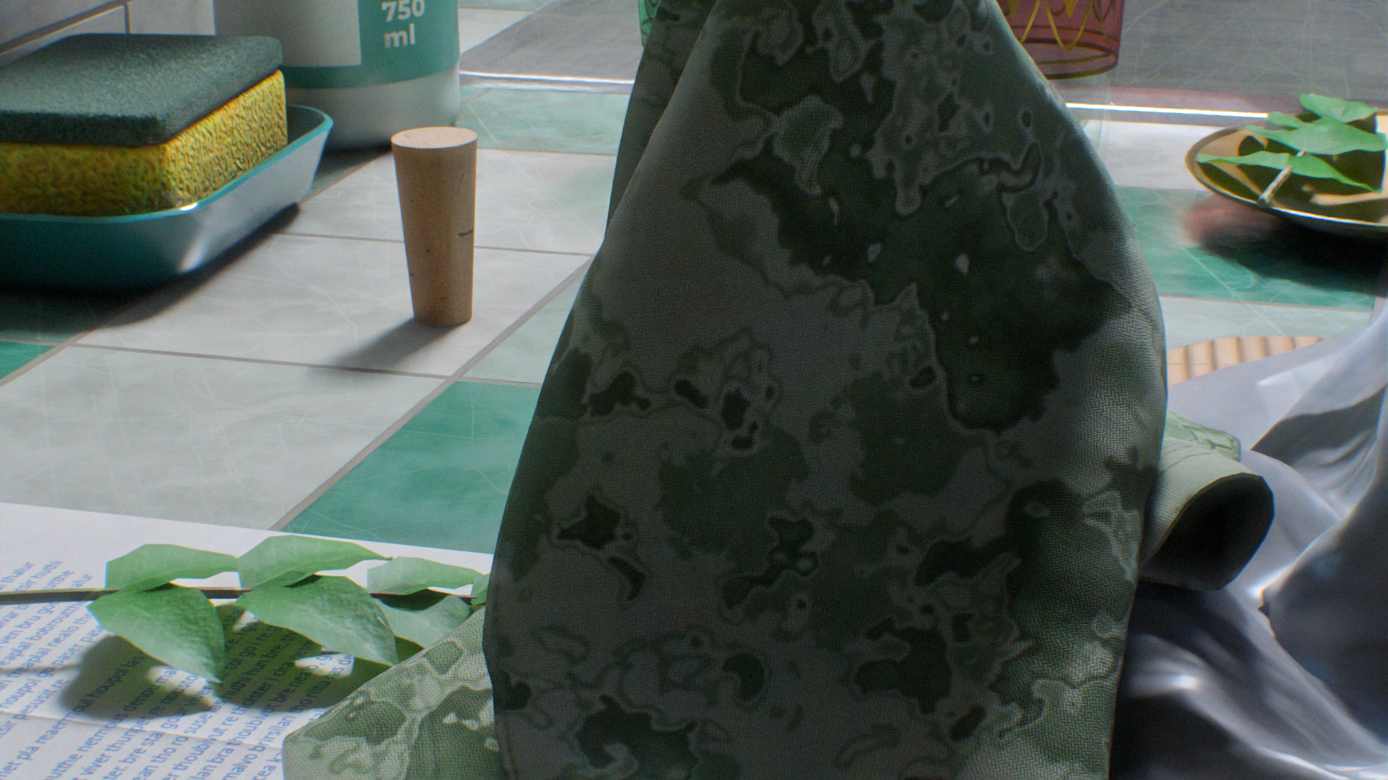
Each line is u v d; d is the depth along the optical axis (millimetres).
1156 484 410
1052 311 408
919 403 400
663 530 384
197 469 552
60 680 456
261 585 468
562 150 799
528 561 384
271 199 707
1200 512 442
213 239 673
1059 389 403
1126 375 406
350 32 785
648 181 383
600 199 746
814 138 382
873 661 383
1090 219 414
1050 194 410
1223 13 1197
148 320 648
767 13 378
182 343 631
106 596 464
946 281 401
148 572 473
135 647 468
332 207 743
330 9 781
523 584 383
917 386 400
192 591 461
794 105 380
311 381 604
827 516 392
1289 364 554
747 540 388
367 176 774
